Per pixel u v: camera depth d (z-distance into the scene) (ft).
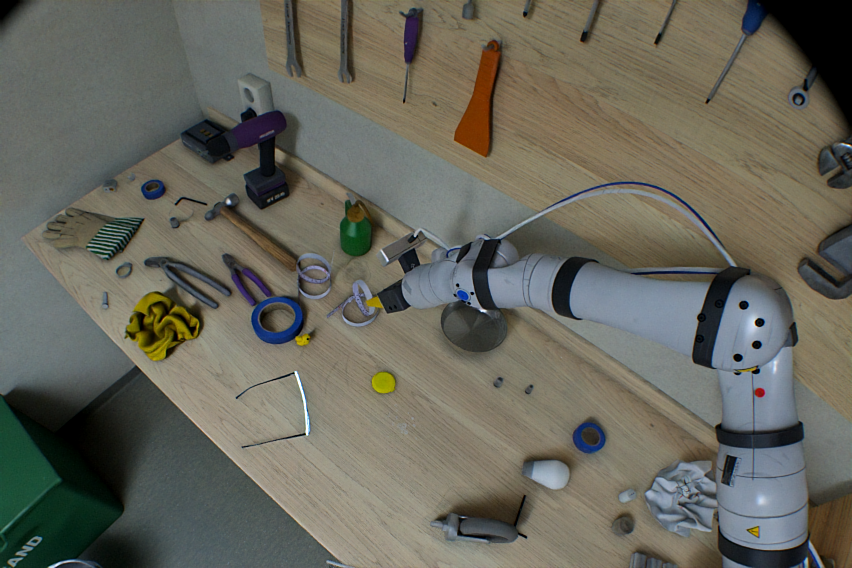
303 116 3.573
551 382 3.208
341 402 3.039
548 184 2.460
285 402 3.015
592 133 2.094
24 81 3.024
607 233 2.421
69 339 4.932
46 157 3.566
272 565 5.163
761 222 1.824
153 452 5.721
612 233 2.400
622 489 2.850
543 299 1.755
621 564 2.617
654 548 2.670
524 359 3.289
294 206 3.922
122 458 5.652
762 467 1.333
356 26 2.523
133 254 3.567
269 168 3.669
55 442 4.944
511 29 1.986
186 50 3.951
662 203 2.095
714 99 1.634
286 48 3.011
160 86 4.017
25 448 4.058
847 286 1.612
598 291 1.567
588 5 1.700
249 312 3.352
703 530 2.594
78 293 3.353
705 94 1.645
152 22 3.552
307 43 2.858
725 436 1.451
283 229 3.781
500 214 2.962
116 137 3.989
